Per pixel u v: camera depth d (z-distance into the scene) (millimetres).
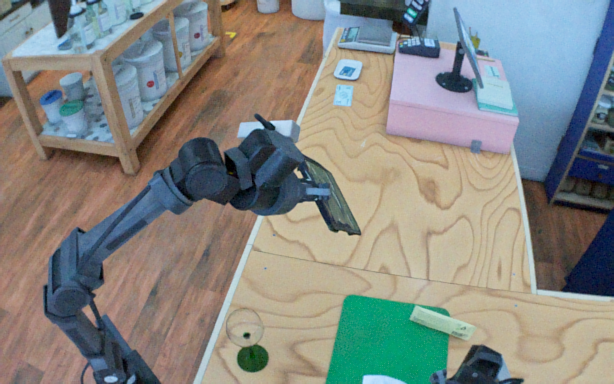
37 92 3771
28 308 2081
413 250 1177
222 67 3883
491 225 1235
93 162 2965
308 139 1518
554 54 2152
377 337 990
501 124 1389
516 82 2358
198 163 506
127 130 2661
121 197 2710
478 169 1411
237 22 4647
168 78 3309
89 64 2254
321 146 1491
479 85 1351
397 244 1192
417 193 1331
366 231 1227
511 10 2057
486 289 1077
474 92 1484
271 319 1032
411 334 992
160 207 527
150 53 2846
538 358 921
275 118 3291
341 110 1644
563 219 2548
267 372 933
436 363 934
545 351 932
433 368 925
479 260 1146
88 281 531
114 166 2928
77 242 549
